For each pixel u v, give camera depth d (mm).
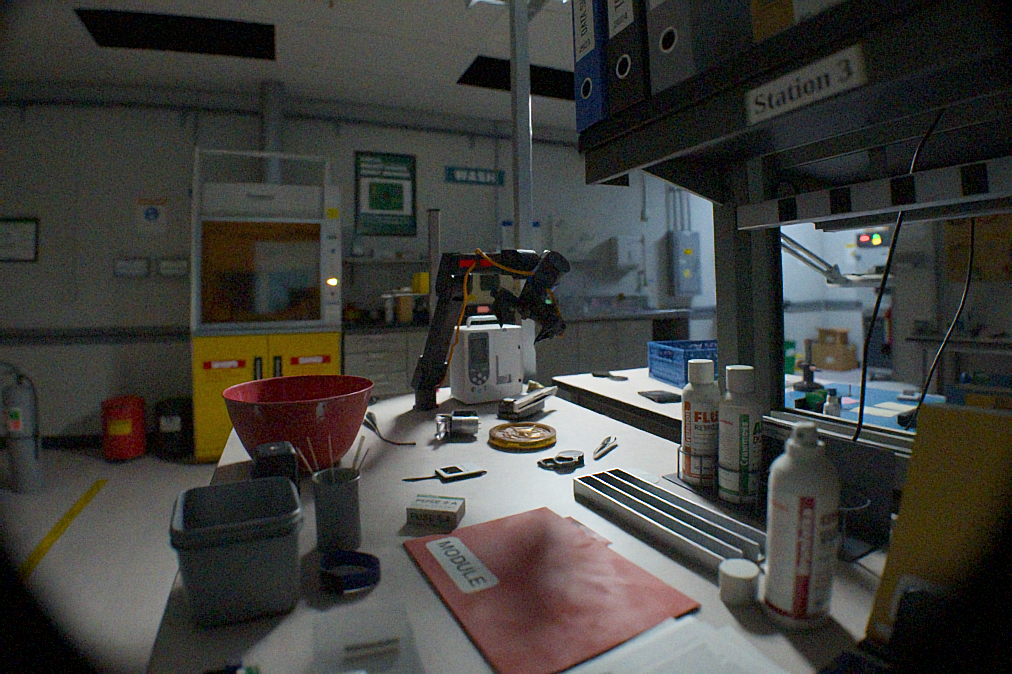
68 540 1959
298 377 1081
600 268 5113
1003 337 2322
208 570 442
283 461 613
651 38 657
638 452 986
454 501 718
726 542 594
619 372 1916
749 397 729
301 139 4032
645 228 5363
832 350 5992
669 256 5437
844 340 5989
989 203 622
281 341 3302
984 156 800
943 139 716
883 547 549
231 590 451
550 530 662
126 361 3458
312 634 447
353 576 527
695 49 594
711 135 581
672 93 624
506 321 3947
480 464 940
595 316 4275
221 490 556
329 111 4130
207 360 3116
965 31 324
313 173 4059
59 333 3264
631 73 692
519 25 1892
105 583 1675
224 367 3154
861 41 408
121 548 1967
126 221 3501
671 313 4603
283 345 3306
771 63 488
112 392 3406
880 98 563
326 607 493
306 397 1075
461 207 4550
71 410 3283
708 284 5684
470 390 1417
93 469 2896
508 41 3183
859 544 561
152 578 1765
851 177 1017
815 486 427
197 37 2913
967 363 2785
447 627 465
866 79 407
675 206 5469
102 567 1788
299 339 3348
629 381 1732
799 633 418
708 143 593
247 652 412
